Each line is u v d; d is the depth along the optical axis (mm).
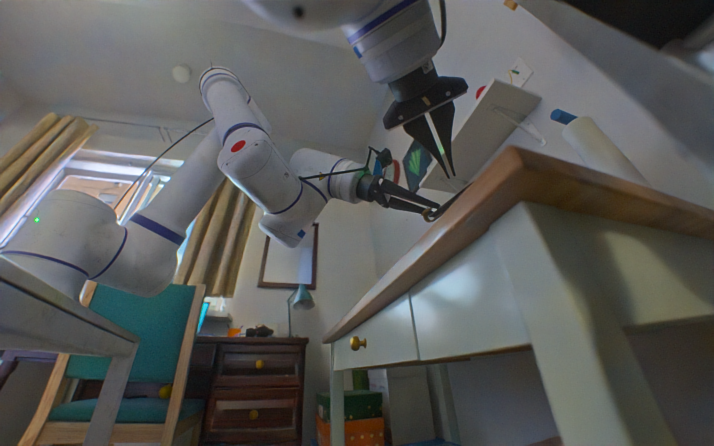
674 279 193
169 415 719
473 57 1070
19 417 887
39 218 434
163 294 868
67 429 611
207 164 737
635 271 180
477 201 188
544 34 710
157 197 665
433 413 1075
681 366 364
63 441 595
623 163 321
